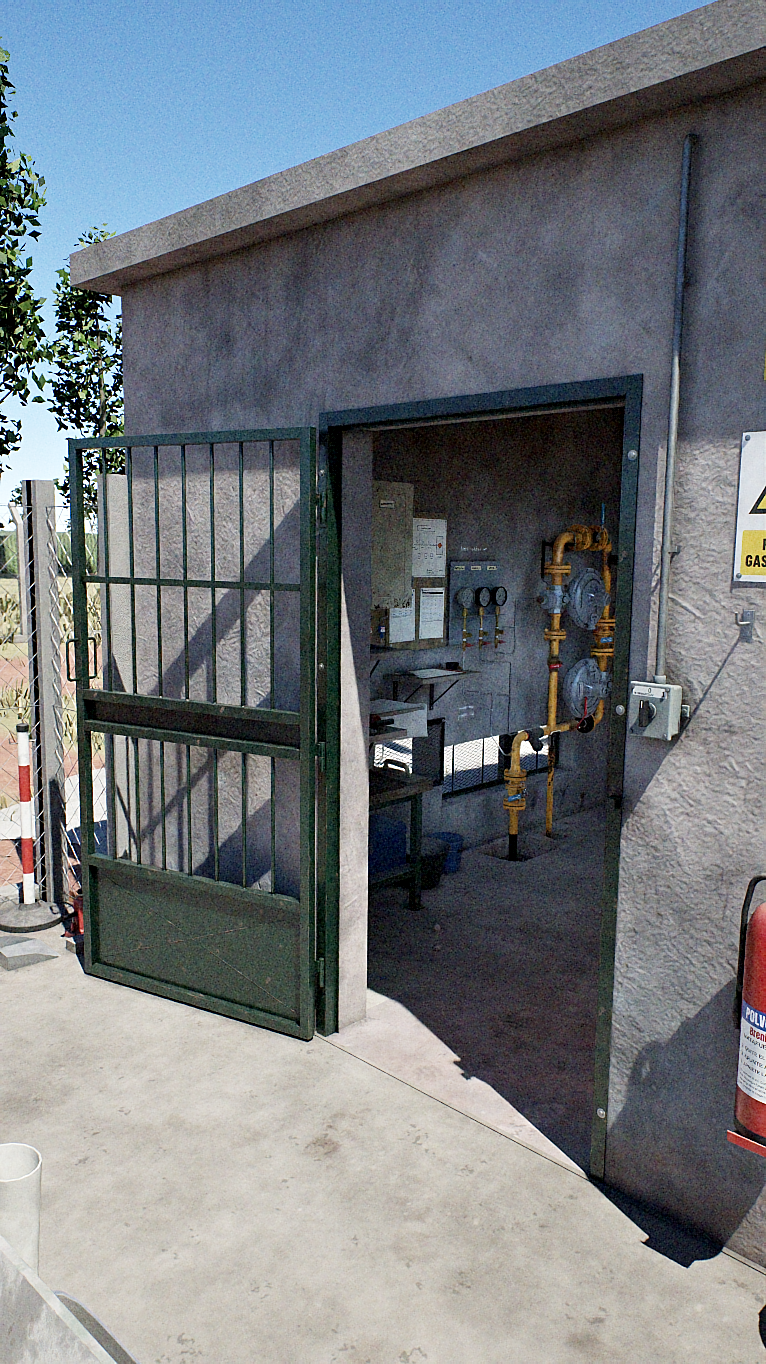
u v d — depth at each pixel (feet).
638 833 8.108
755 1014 6.873
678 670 7.721
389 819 15.357
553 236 8.141
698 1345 6.930
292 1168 8.828
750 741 7.366
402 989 12.407
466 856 17.741
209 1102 9.849
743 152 6.994
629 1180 8.491
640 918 8.171
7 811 19.966
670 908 7.967
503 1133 9.398
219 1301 7.271
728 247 7.133
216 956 11.661
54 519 14.457
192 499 12.020
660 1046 8.152
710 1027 7.817
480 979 12.724
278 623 11.095
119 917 12.383
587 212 7.901
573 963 13.251
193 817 12.654
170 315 11.982
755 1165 7.658
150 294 12.234
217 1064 10.567
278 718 10.705
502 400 8.640
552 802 18.962
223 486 11.565
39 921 14.147
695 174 7.253
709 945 7.756
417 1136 9.331
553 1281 7.515
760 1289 7.463
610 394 7.899
